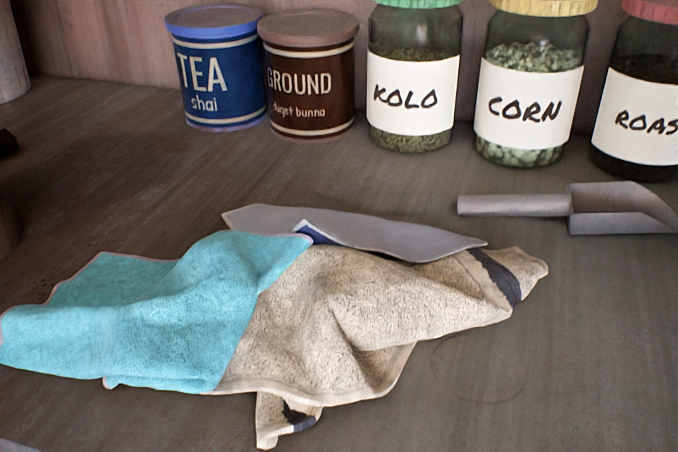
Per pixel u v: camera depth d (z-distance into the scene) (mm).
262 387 355
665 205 521
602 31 632
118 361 368
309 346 375
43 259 504
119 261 496
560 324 429
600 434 351
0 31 767
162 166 641
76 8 819
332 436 353
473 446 346
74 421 365
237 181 611
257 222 537
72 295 453
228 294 393
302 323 392
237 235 448
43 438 355
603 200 536
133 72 845
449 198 577
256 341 379
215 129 712
